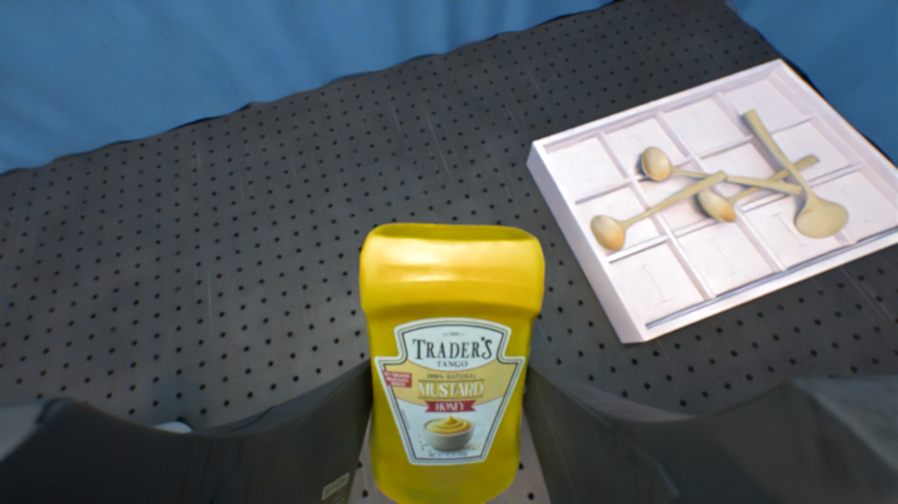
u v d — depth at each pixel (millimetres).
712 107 381
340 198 396
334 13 390
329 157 419
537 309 107
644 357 314
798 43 423
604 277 306
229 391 321
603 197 346
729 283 306
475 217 377
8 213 412
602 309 332
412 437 116
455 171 402
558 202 347
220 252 377
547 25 487
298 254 371
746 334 317
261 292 357
